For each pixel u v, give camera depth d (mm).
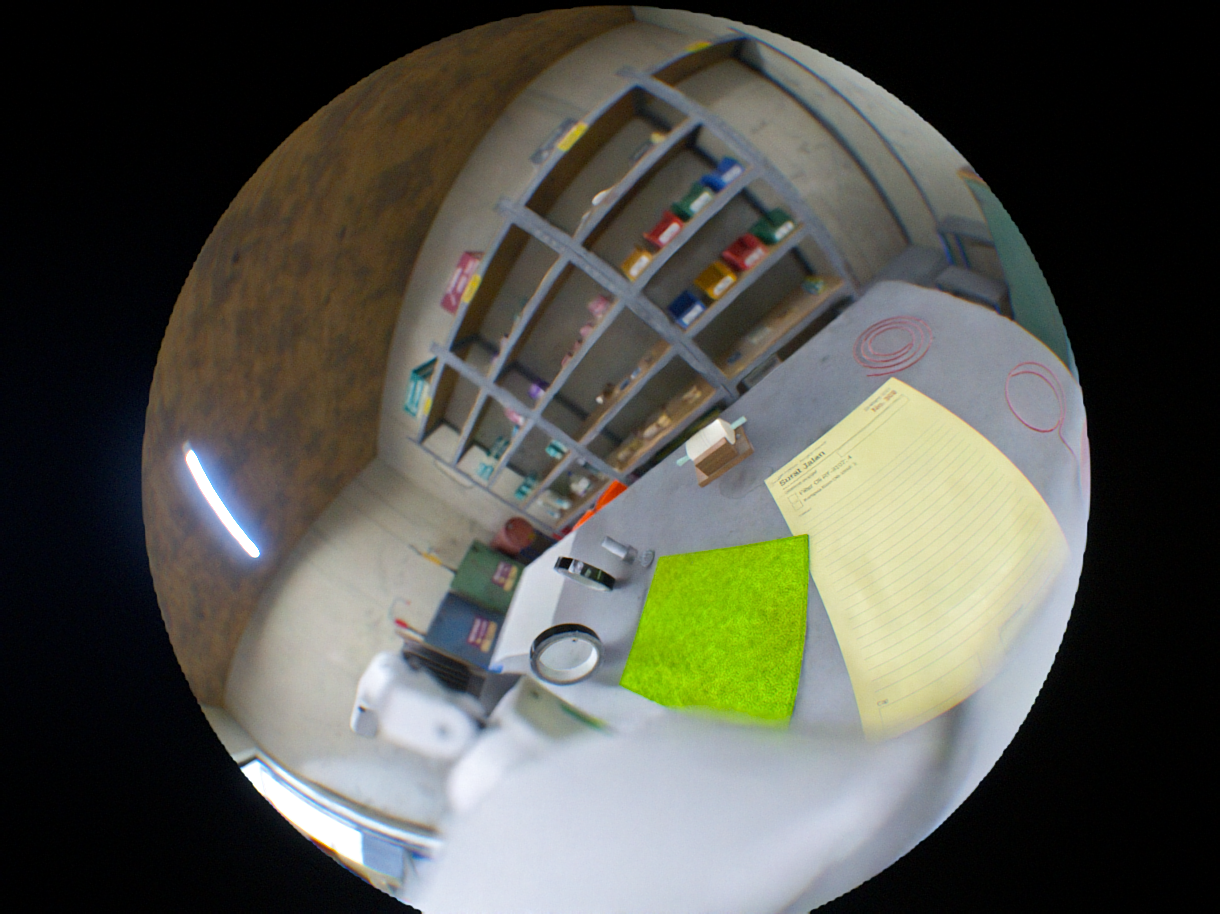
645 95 532
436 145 595
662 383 1804
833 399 282
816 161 667
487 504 2890
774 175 633
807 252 1083
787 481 287
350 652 1485
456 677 503
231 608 622
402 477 2748
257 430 752
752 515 306
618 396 1532
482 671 581
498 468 1935
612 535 571
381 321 1418
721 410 1874
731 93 474
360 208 587
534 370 1835
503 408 2067
